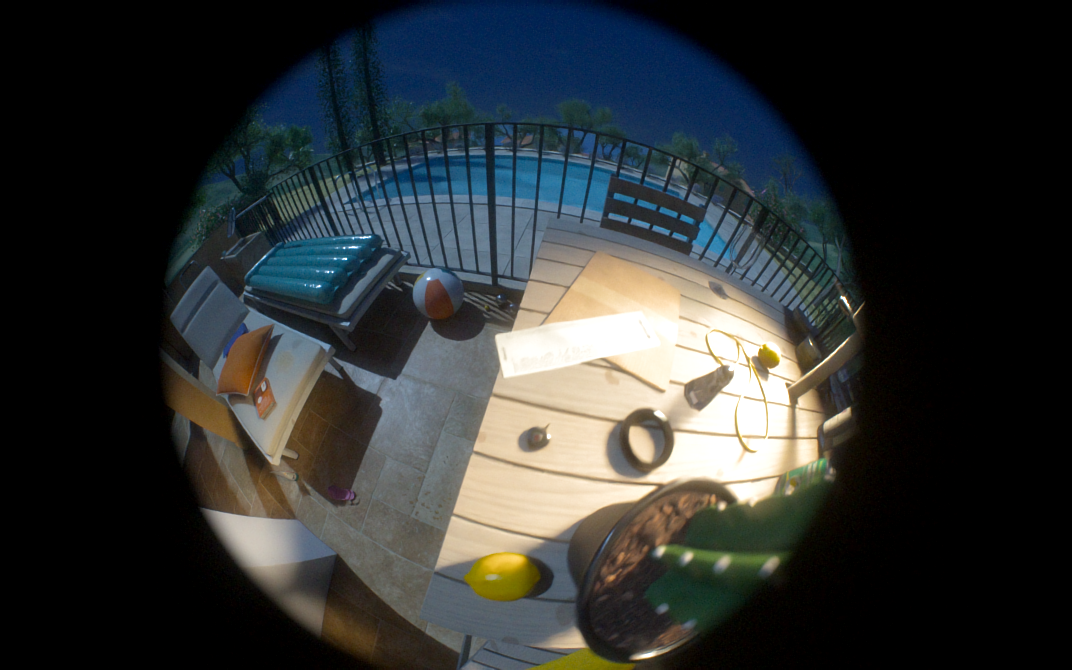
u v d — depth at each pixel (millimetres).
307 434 849
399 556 591
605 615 64
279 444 551
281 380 656
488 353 1187
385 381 1071
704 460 216
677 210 616
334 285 910
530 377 296
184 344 875
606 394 281
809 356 264
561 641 95
